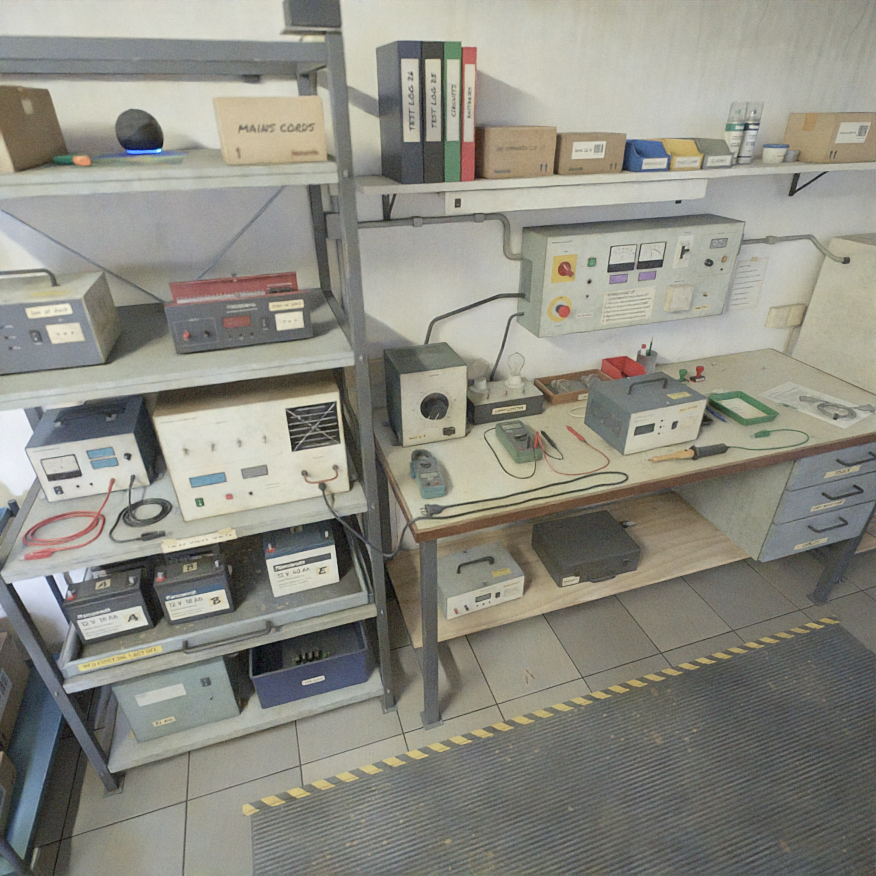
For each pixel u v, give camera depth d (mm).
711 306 2019
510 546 2340
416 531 1410
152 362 1222
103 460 1478
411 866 1548
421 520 1447
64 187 961
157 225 1514
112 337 1285
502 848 1584
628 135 1794
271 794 1715
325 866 1549
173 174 1001
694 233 1848
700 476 1640
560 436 1805
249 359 1233
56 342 1154
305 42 968
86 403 1681
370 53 1473
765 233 2147
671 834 1610
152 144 1274
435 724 1898
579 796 1700
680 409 1679
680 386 1766
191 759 1809
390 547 2240
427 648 1700
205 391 1371
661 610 2323
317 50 979
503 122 1658
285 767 1784
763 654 2129
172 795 1714
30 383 1134
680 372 2100
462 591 1971
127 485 1532
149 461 1580
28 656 2050
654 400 1685
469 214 1760
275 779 1753
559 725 1893
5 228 1415
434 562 1531
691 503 2288
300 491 1477
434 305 1872
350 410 1939
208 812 1673
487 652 2152
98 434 1455
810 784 1725
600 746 1831
